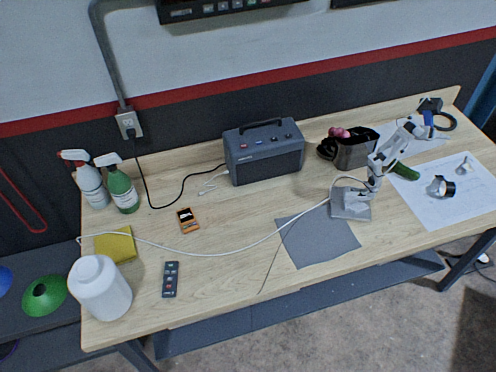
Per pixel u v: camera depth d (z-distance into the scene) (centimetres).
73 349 184.3
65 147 132.8
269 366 185.8
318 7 121.4
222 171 153.2
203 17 107.4
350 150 141.3
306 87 145.5
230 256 127.3
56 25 102.0
